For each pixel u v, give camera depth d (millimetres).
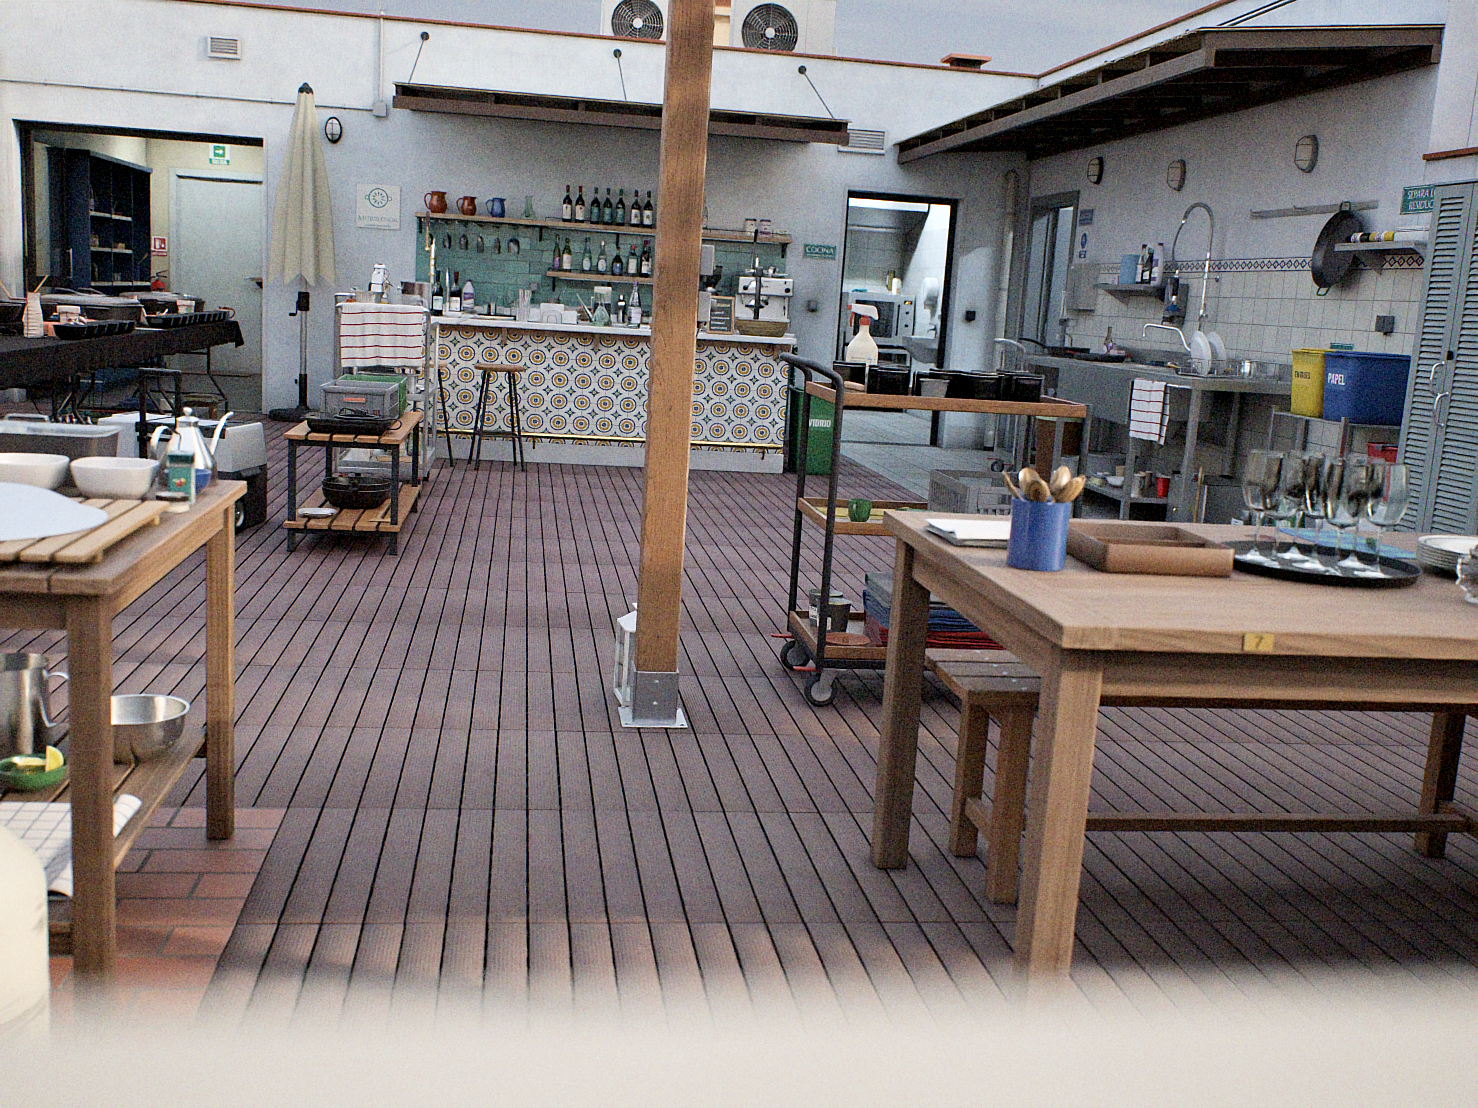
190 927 2601
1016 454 10355
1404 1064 147
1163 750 4064
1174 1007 156
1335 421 6773
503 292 11771
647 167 11759
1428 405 5993
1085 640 2039
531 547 6559
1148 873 3148
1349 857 3324
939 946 2722
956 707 4371
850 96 11887
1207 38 6586
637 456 9779
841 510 4520
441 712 3985
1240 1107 137
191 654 4408
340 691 4156
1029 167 12208
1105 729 4233
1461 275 5799
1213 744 4152
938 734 4077
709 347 9720
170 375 6295
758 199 11934
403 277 11643
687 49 3681
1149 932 2844
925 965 2639
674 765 3664
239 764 3466
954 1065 142
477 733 3820
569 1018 146
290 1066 134
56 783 2635
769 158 11886
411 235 11593
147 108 11141
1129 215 10166
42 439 2702
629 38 11529
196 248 15646
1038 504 2418
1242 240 8548
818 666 4215
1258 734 4285
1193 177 9208
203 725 3745
